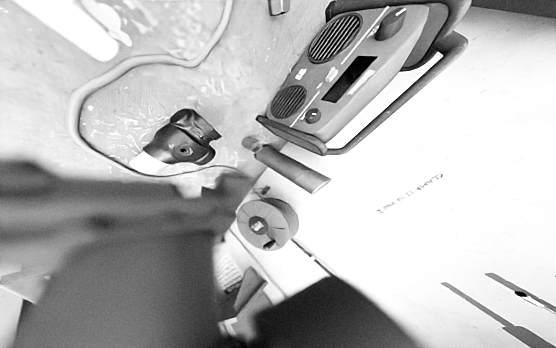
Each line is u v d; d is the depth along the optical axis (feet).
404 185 1.061
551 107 0.696
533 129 0.730
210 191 0.332
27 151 0.529
